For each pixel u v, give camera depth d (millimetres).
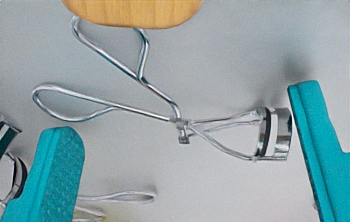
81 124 204
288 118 173
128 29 152
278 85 178
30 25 151
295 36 154
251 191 265
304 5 142
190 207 288
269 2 142
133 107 179
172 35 155
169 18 106
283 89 180
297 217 301
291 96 158
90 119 189
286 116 174
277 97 185
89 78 175
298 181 253
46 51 162
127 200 269
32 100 188
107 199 262
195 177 250
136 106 191
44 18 148
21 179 217
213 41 157
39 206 159
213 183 257
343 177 128
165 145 220
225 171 243
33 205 160
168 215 300
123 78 175
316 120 146
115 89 181
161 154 228
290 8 144
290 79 175
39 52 163
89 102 189
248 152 225
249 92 182
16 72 173
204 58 165
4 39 157
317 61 165
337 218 120
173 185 259
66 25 151
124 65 160
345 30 152
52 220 165
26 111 196
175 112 176
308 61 165
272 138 213
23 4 143
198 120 184
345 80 175
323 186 129
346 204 122
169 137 213
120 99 187
